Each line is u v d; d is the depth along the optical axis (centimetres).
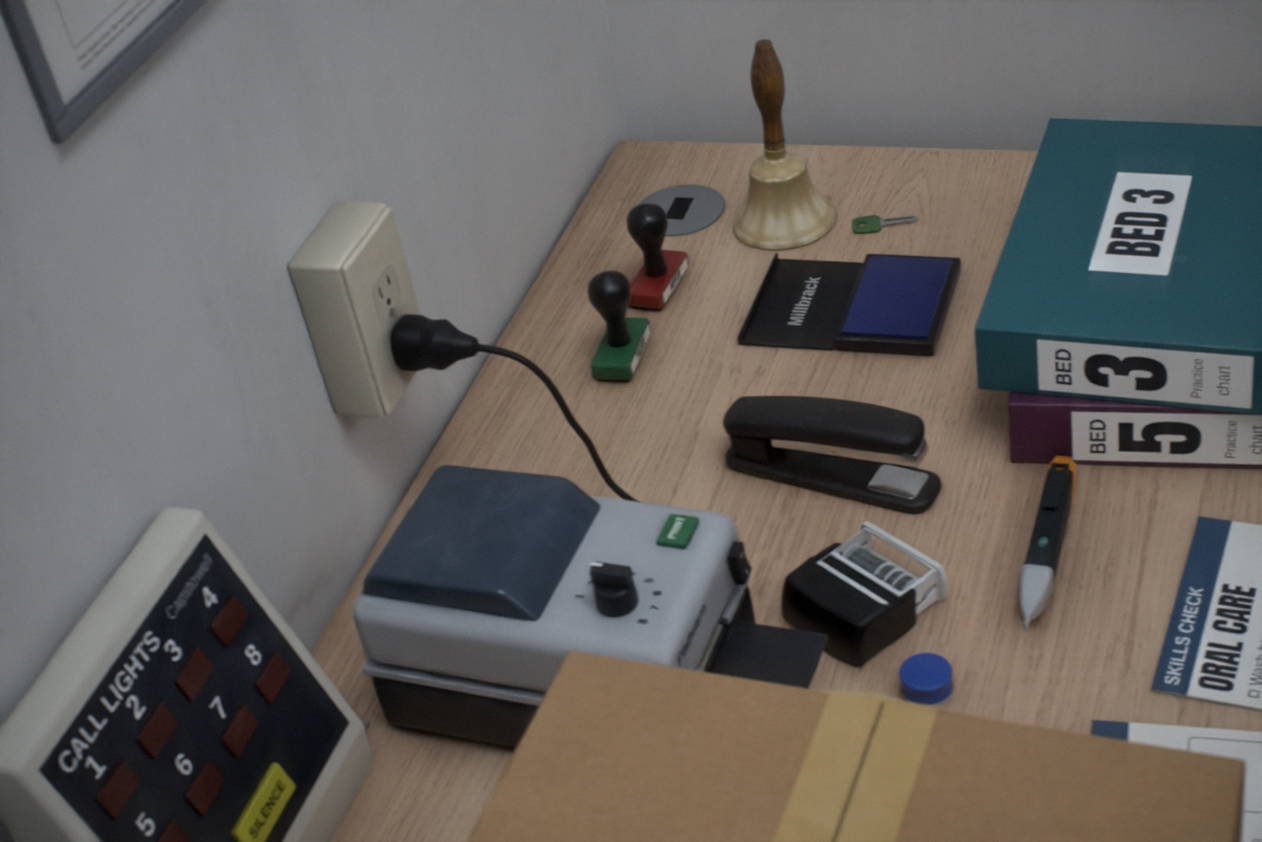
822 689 111.8
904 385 133.3
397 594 107.7
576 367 141.2
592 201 159.6
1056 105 156.5
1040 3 151.4
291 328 118.1
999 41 154.5
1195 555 115.4
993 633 113.2
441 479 113.2
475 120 141.2
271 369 116.2
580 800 80.4
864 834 76.6
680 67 165.5
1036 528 116.7
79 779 93.1
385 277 120.6
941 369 134.1
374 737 114.5
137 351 102.9
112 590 99.4
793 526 123.5
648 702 84.2
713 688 84.3
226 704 102.3
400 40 129.1
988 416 129.2
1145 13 149.2
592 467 131.6
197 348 108.4
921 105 160.5
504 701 108.6
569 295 149.0
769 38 161.0
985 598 115.6
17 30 90.9
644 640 102.4
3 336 92.4
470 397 140.3
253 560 115.8
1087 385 120.4
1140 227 126.5
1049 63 154.4
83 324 98.3
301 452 120.3
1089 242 126.1
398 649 108.8
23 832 93.2
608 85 166.2
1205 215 126.4
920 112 160.9
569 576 107.3
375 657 110.2
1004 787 77.4
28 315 94.1
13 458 93.7
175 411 106.8
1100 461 123.2
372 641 109.2
